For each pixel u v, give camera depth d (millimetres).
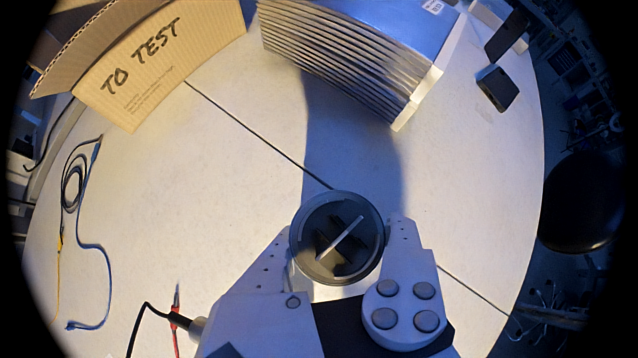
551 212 356
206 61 256
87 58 88
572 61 1541
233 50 263
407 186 211
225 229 188
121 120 183
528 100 290
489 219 202
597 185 202
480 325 158
